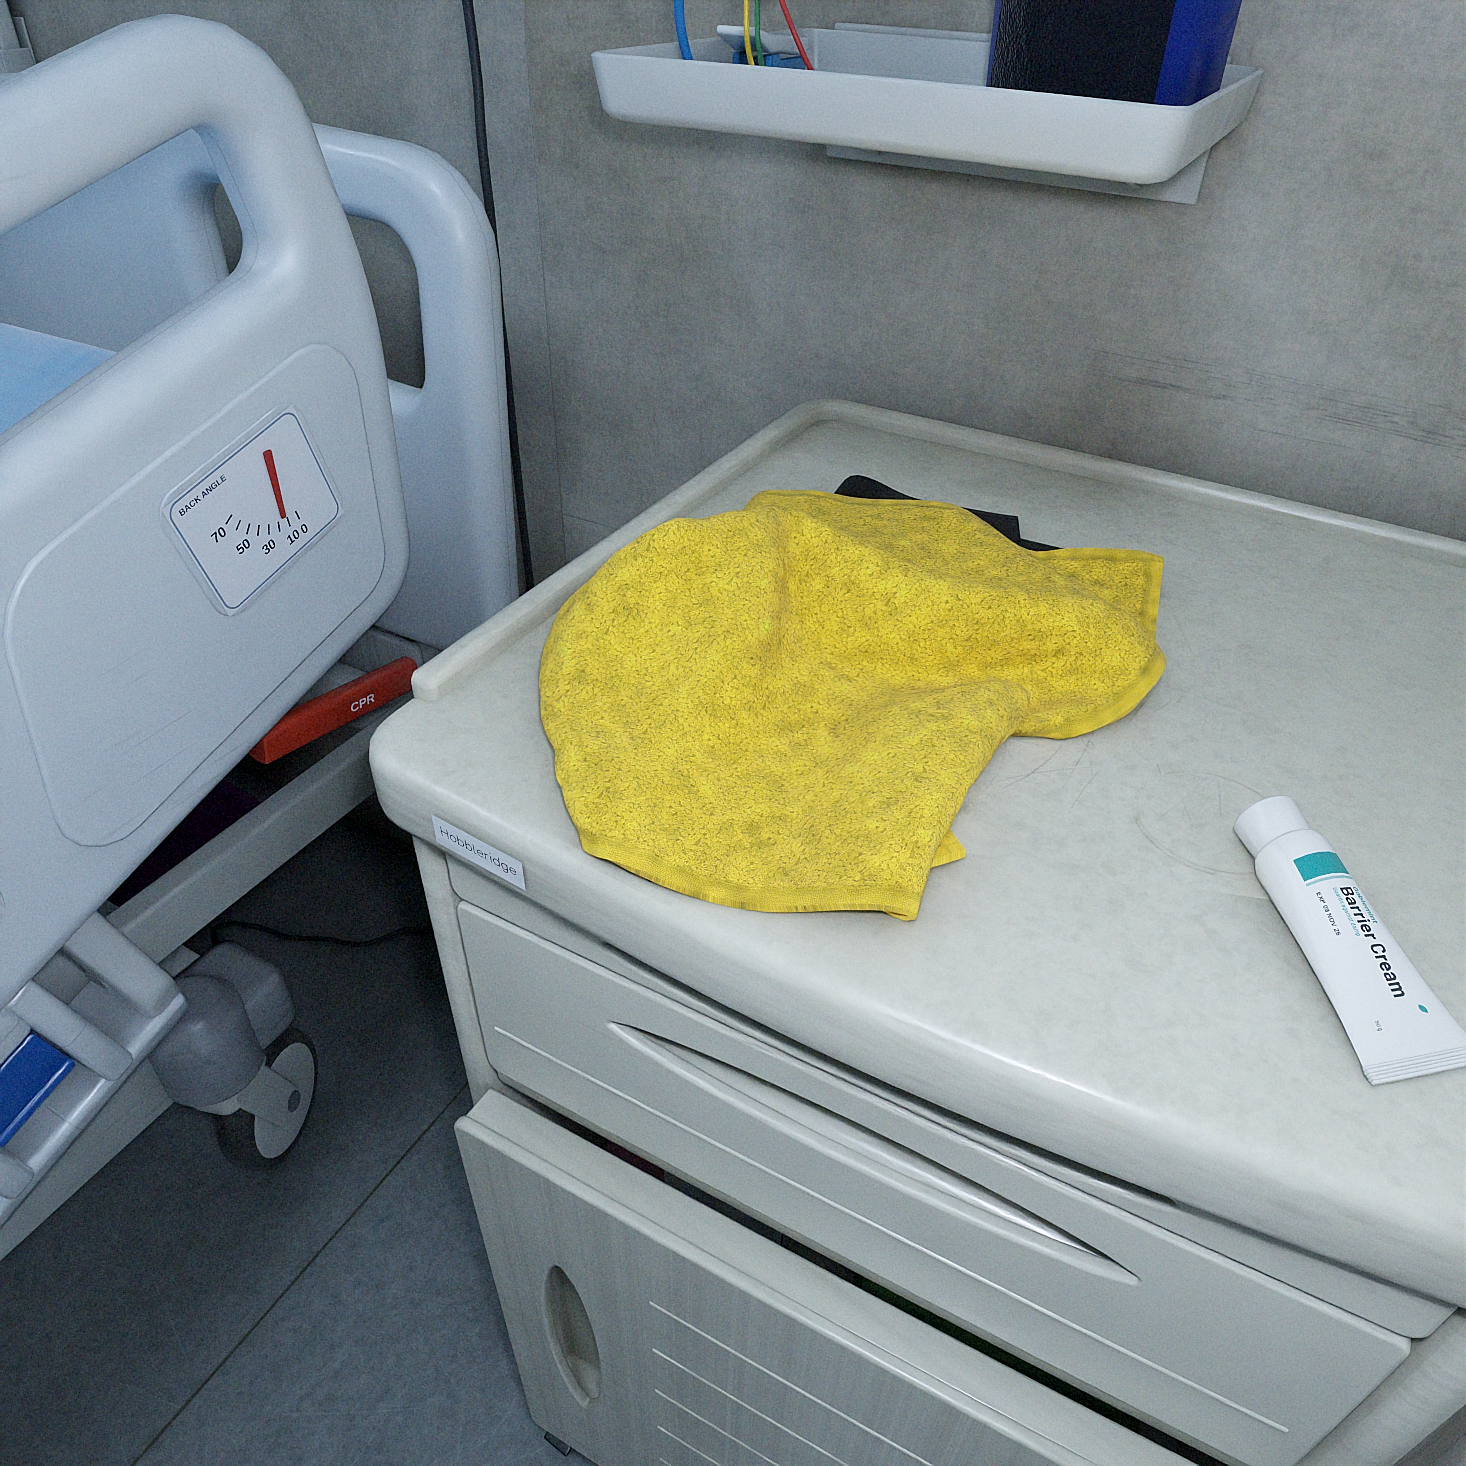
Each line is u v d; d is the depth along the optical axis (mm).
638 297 849
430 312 742
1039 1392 473
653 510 613
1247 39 571
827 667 487
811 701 471
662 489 941
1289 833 384
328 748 1466
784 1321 503
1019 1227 426
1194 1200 332
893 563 492
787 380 824
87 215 866
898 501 609
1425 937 382
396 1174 1111
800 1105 473
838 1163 455
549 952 479
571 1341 760
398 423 817
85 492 485
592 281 861
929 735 426
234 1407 926
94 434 481
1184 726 481
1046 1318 442
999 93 424
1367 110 561
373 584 669
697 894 387
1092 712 467
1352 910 363
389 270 959
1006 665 493
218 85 477
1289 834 383
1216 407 682
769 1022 385
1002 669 493
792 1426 572
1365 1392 368
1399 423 635
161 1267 1023
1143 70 479
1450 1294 308
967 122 437
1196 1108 324
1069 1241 426
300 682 644
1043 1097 336
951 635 483
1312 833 382
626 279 845
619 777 414
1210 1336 394
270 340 548
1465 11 519
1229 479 702
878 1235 472
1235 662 525
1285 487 687
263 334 543
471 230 703
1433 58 535
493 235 721
